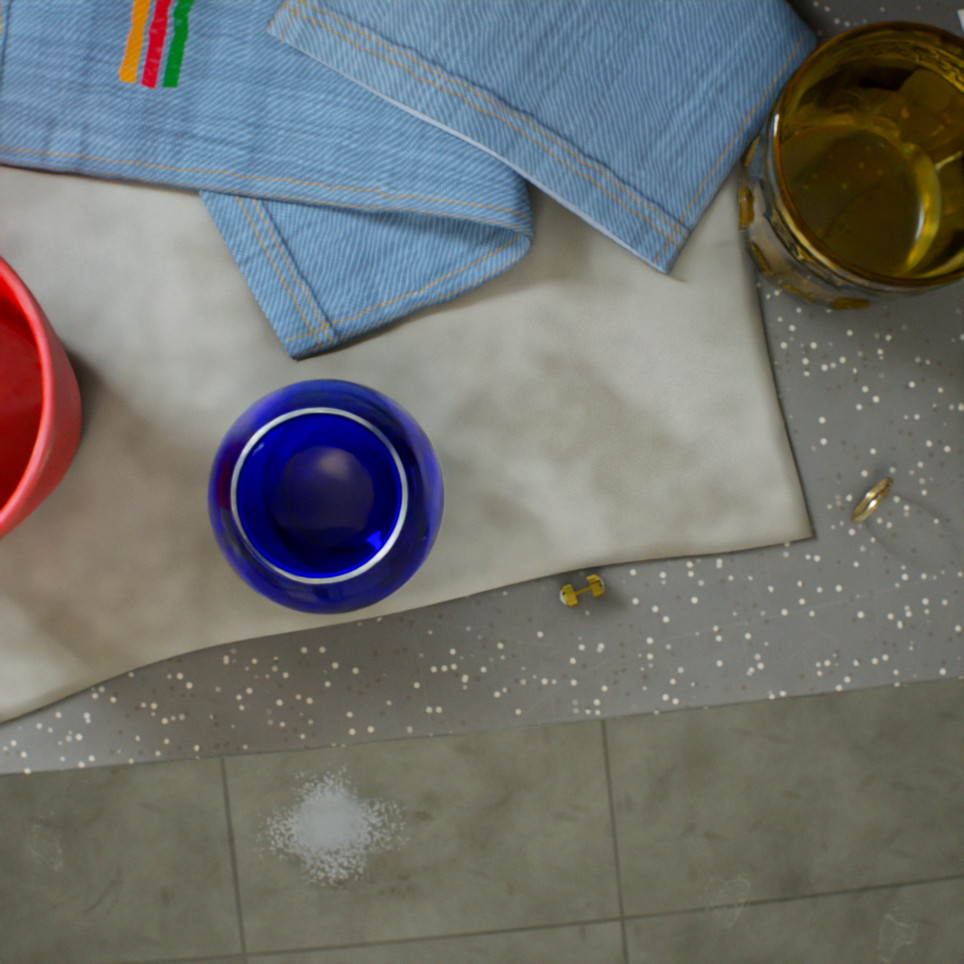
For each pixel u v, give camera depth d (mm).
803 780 1483
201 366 582
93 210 584
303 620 579
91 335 583
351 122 573
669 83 575
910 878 1480
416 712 579
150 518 580
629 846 1481
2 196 584
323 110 575
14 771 578
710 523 580
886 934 1478
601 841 1481
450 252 579
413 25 564
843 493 582
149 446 581
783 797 1483
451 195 565
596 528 580
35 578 579
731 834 1482
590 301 583
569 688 580
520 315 583
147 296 583
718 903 1479
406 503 523
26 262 584
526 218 566
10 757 579
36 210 584
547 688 580
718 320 582
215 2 578
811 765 1484
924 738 1485
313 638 580
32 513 580
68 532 580
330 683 580
